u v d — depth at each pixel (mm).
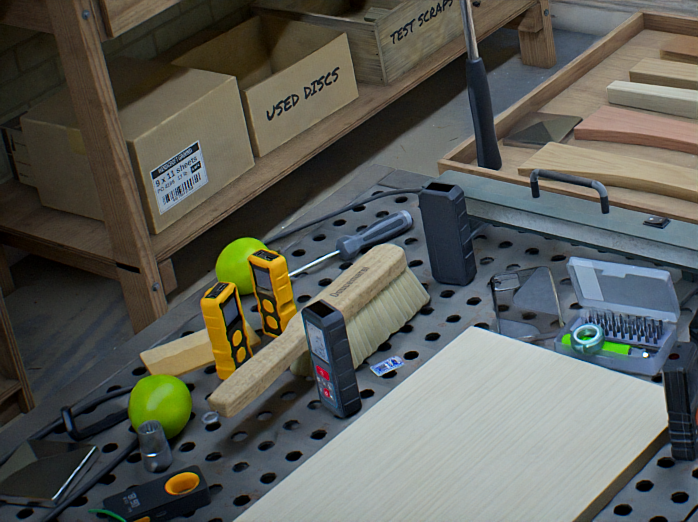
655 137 2549
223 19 4629
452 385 1900
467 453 1789
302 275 2285
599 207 2091
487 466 1766
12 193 4018
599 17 4825
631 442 1767
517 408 1846
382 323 2023
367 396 2107
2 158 4117
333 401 1907
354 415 1911
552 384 1875
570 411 1828
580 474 1733
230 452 1883
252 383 1861
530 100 2697
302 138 4057
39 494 1841
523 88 4619
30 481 1858
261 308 2064
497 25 4500
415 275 2155
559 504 1697
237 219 4197
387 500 1740
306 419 1917
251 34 4318
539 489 1721
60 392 2034
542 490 1719
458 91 4660
